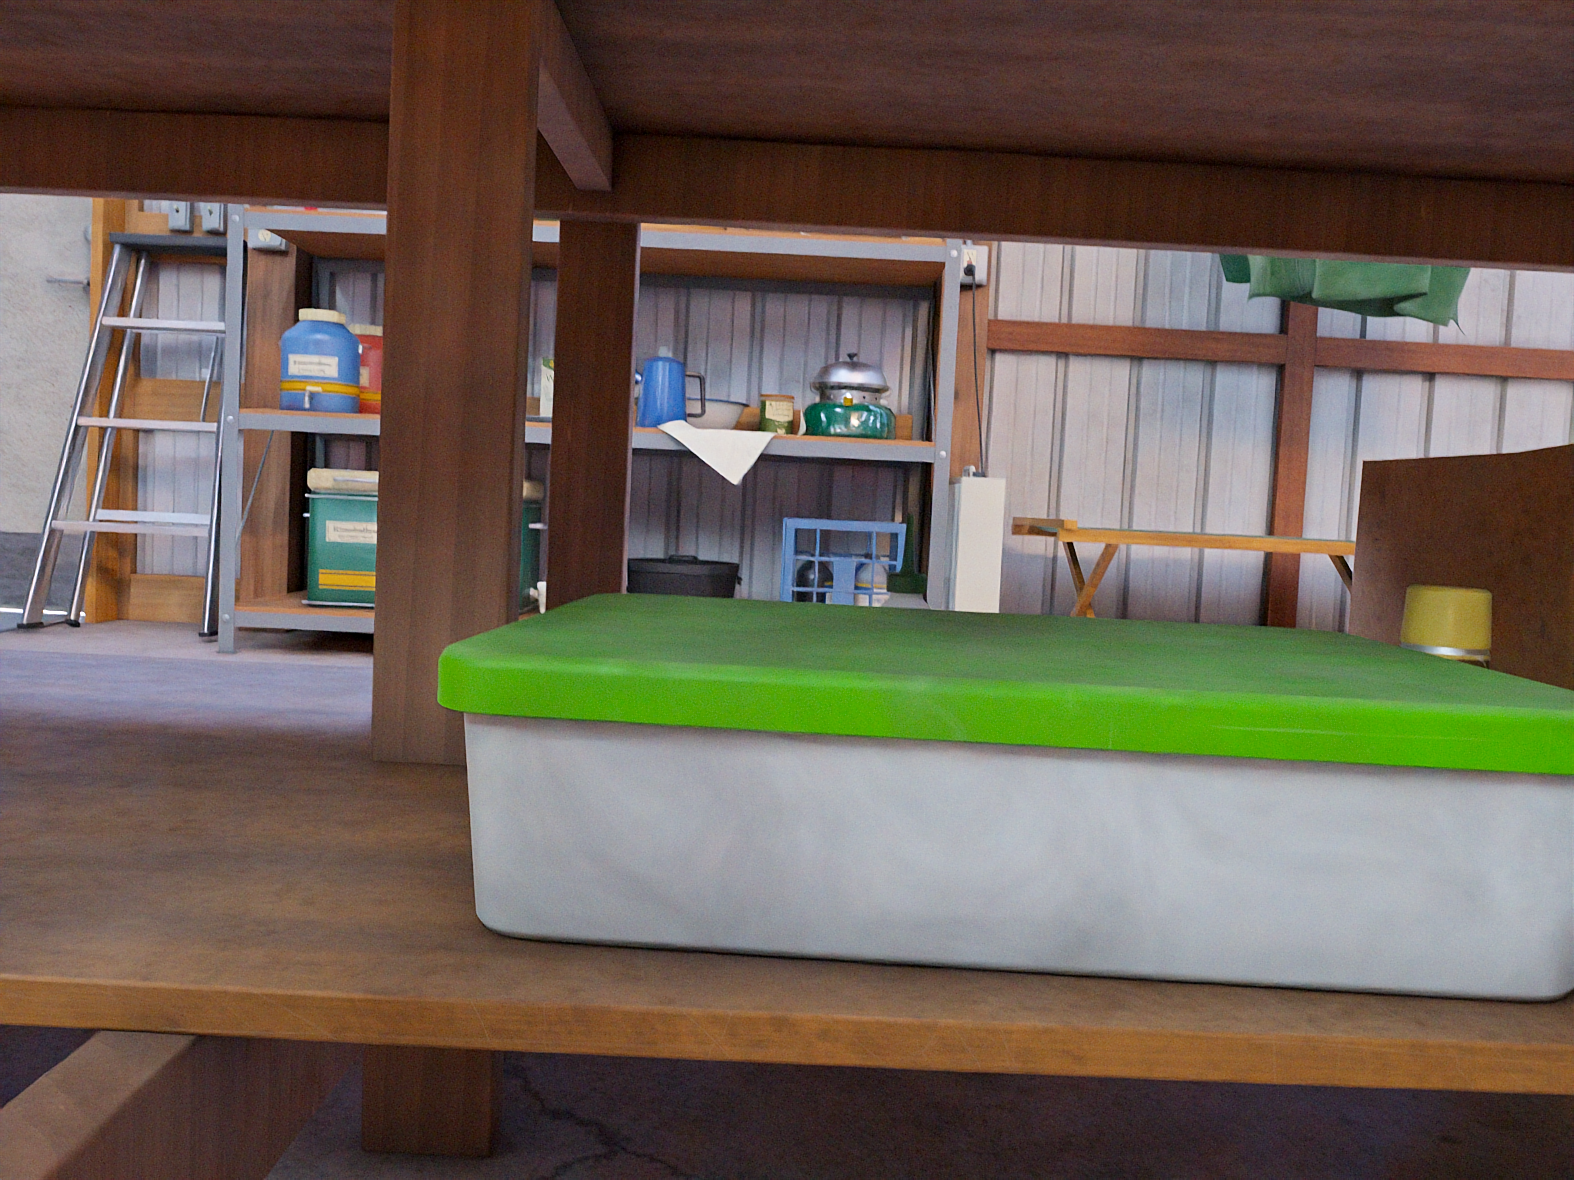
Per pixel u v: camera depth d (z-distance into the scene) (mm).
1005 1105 960
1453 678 558
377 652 823
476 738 501
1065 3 961
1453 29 969
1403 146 1271
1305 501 3919
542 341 3798
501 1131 883
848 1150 881
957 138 1326
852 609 774
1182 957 492
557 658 486
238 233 3134
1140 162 1369
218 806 692
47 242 3745
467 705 487
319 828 659
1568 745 466
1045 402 3896
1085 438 3901
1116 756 483
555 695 482
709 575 3336
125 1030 449
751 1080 981
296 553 3719
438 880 582
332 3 1031
